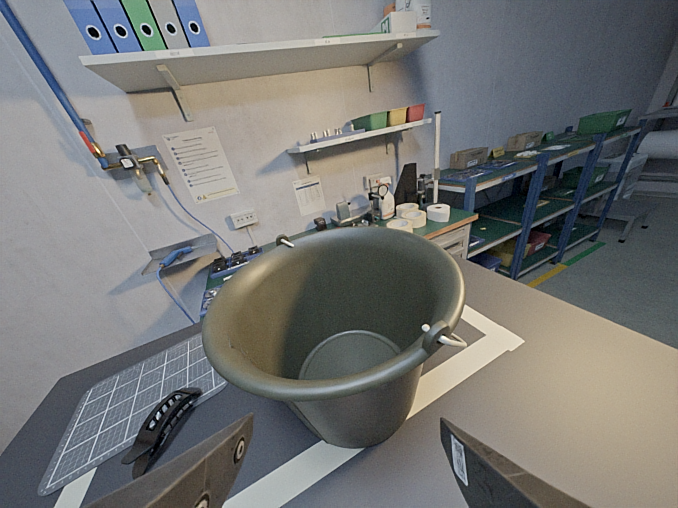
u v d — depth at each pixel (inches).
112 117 33.14
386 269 15.77
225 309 11.28
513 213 66.00
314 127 44.94
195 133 37.70
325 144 37.67
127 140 34.71
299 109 42.66
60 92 28.75
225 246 46.65
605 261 71.67
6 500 13.43
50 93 30.00
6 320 36.95
